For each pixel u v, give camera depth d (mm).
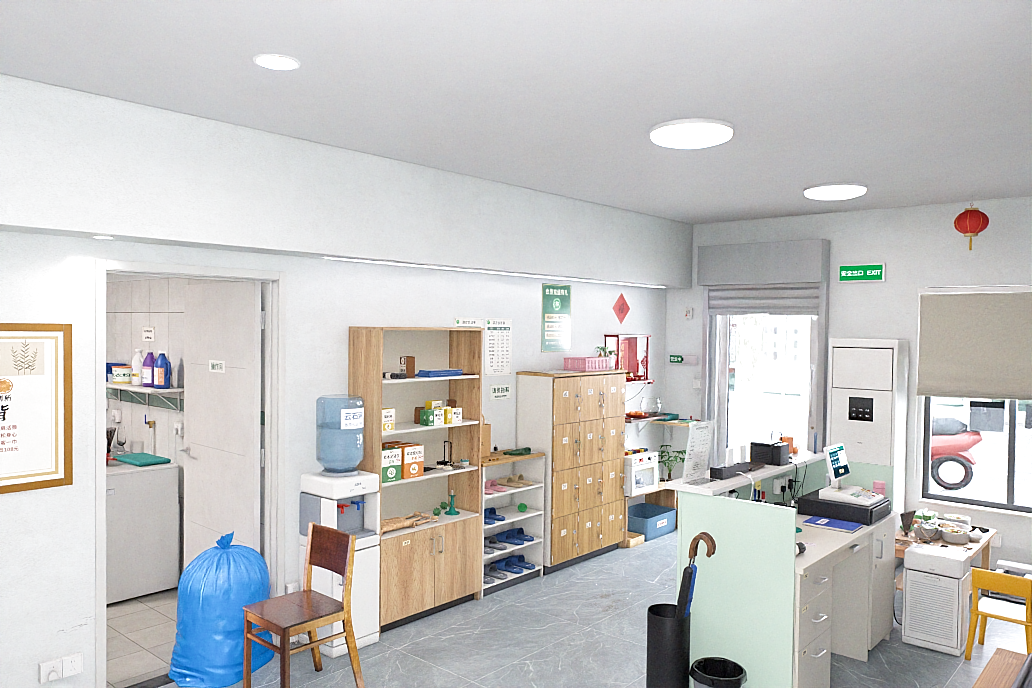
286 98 3356
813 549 3743
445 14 2427
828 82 3048
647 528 6591
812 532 4057
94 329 3602
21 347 3373
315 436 4523
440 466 5003
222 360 4633
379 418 4490
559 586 5444
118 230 3411
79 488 3571
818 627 3643
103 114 3352
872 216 6222
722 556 3675
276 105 3466
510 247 5352
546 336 6097
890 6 2326
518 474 5642
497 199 5240
